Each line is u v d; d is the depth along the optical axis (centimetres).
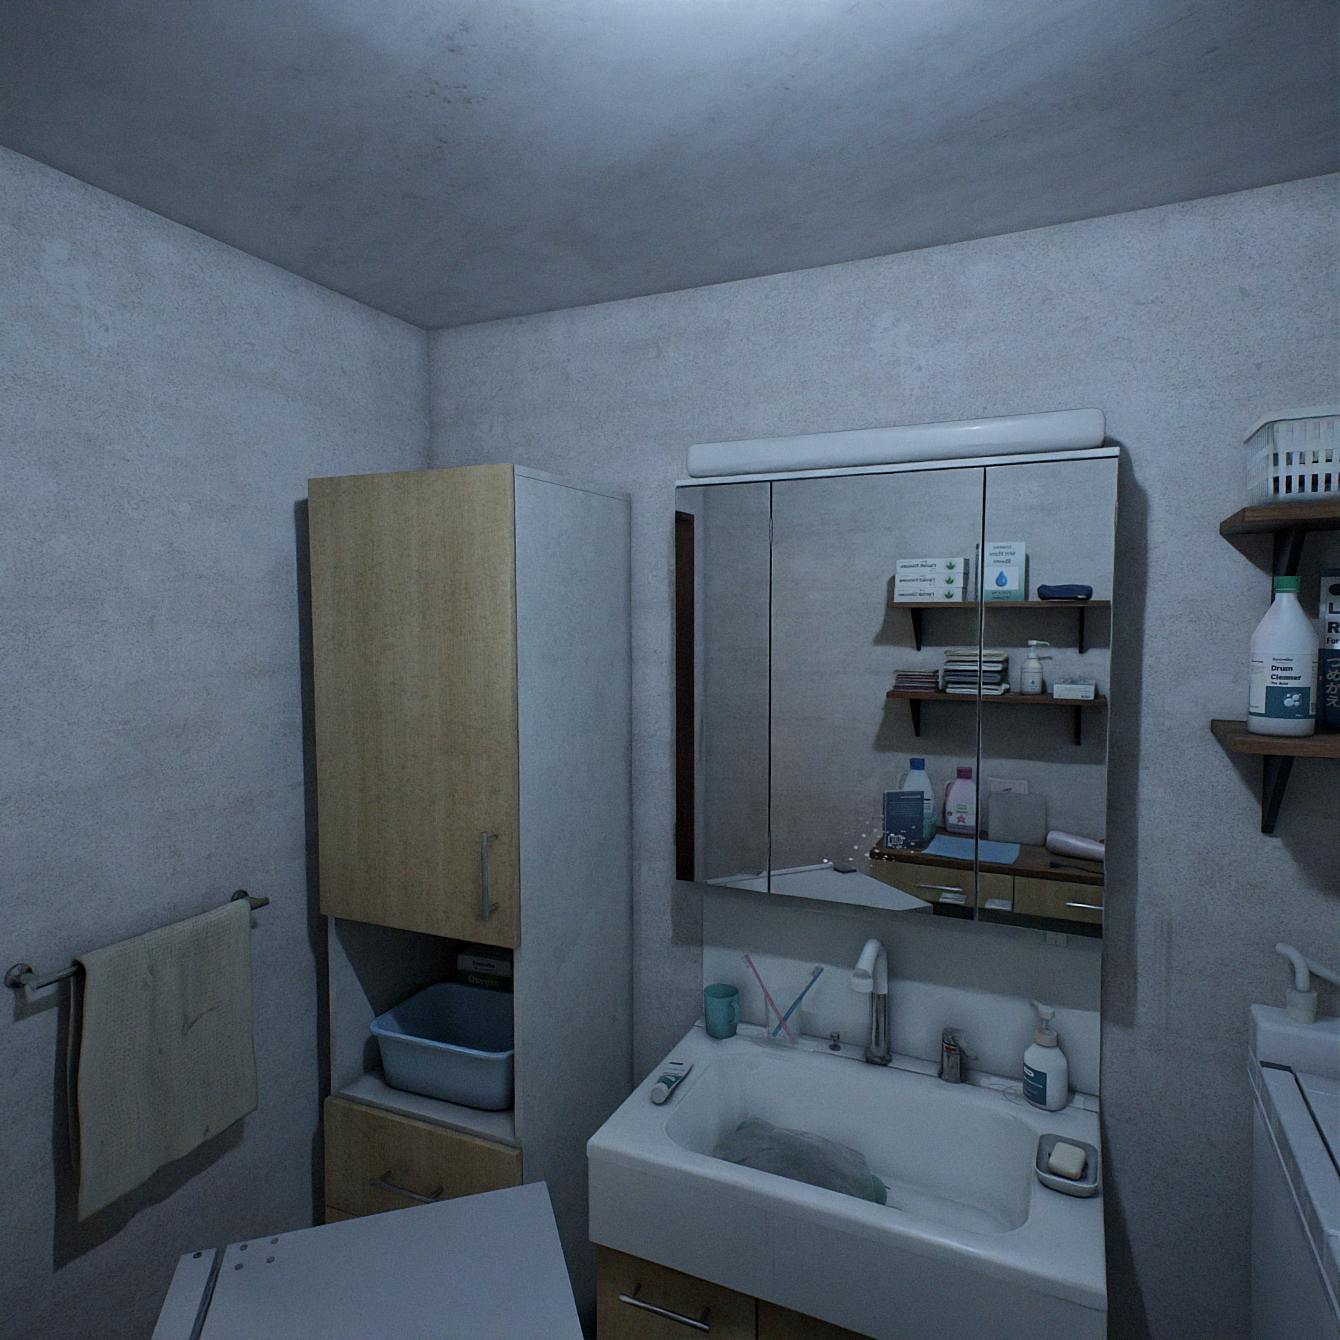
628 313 188.4
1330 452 138.1
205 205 146.9
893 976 172.8
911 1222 126.9
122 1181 141.6
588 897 178.9
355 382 190.2
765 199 143.6
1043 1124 150.8
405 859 164.9
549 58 107.7
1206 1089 153.6
